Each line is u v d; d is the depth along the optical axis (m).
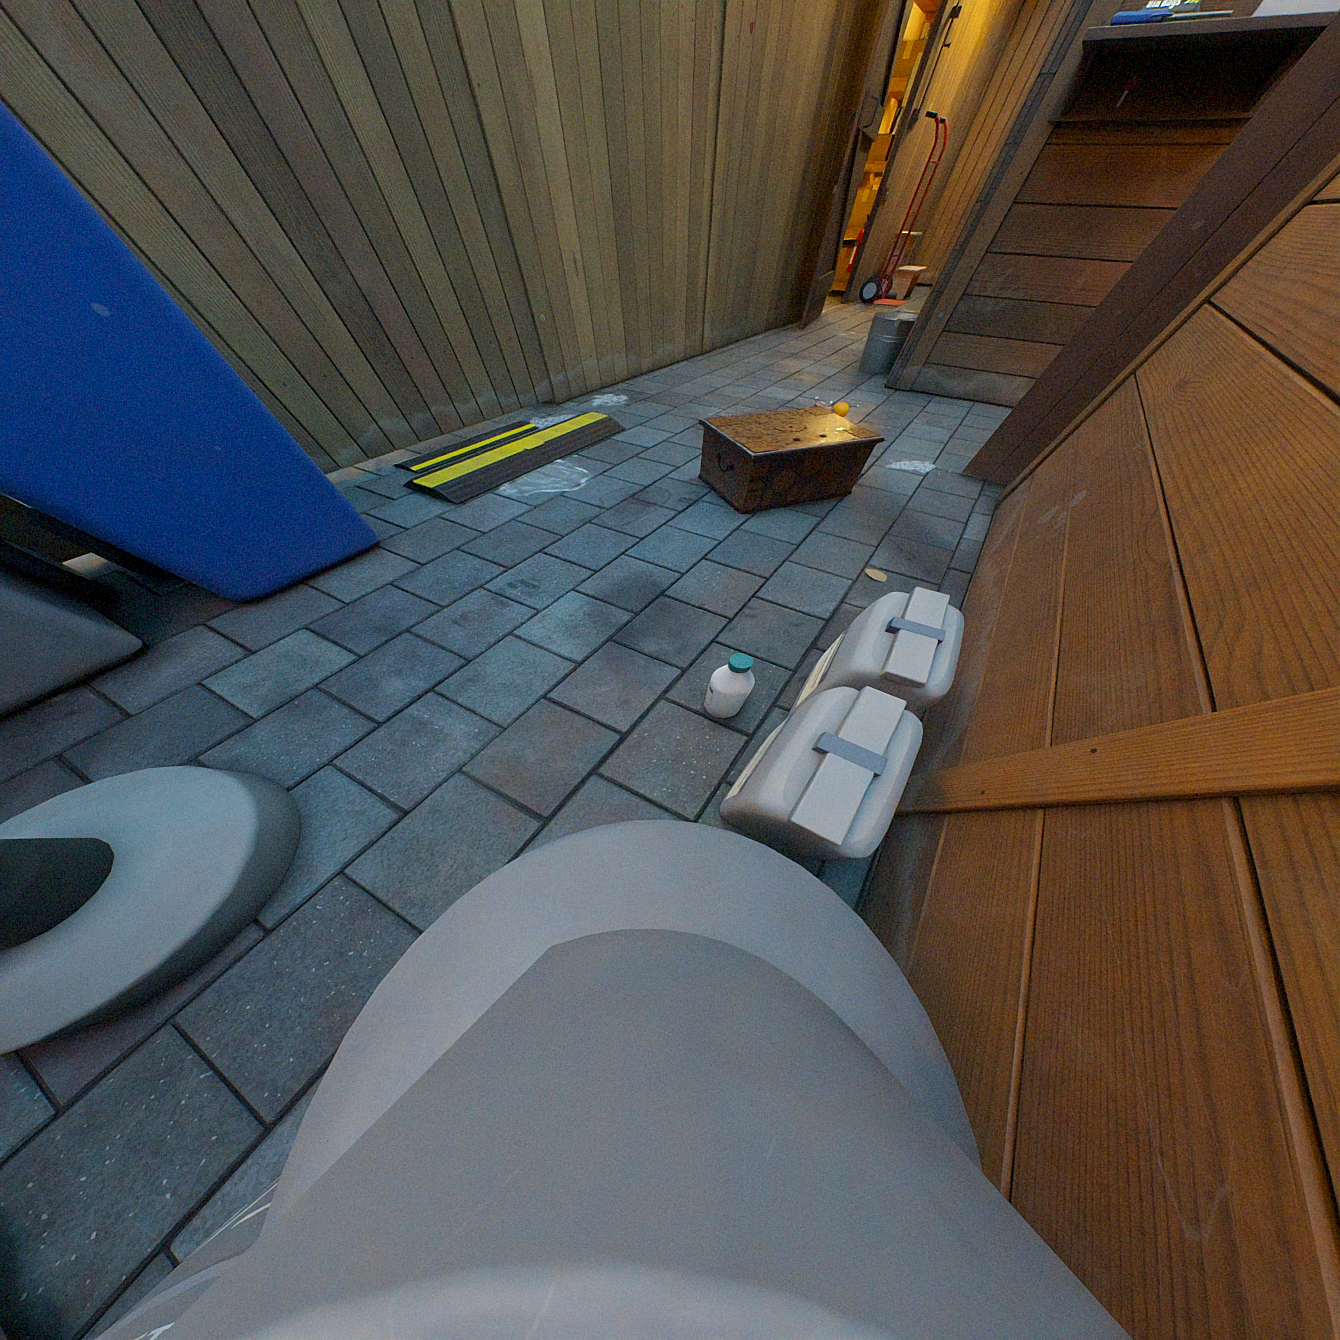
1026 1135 0.217
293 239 0.873
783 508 1.165
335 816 0.562
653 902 0.158
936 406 1.808
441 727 0.660
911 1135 0.063
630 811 0.578
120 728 0.643
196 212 0.761
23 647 0.607
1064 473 0.850
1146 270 0.836
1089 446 0.815
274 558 0.805
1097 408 0.926
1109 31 0.986
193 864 0.448
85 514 0.577
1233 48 1.005
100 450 0.553
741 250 2.072
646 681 0.734
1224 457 0.421
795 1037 0.081
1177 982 0.202
